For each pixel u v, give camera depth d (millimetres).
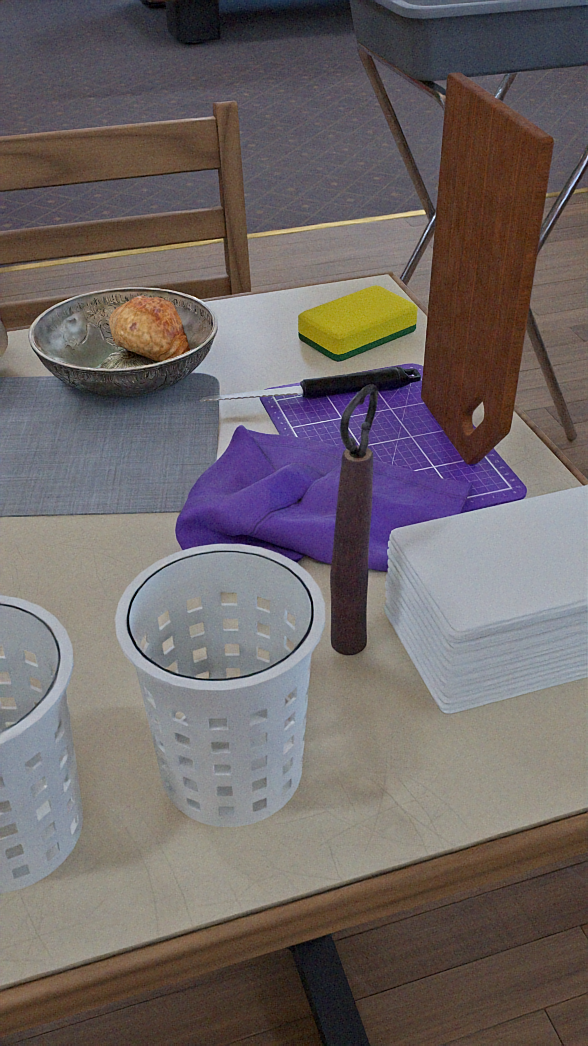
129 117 4116
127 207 3364
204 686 515
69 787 570
